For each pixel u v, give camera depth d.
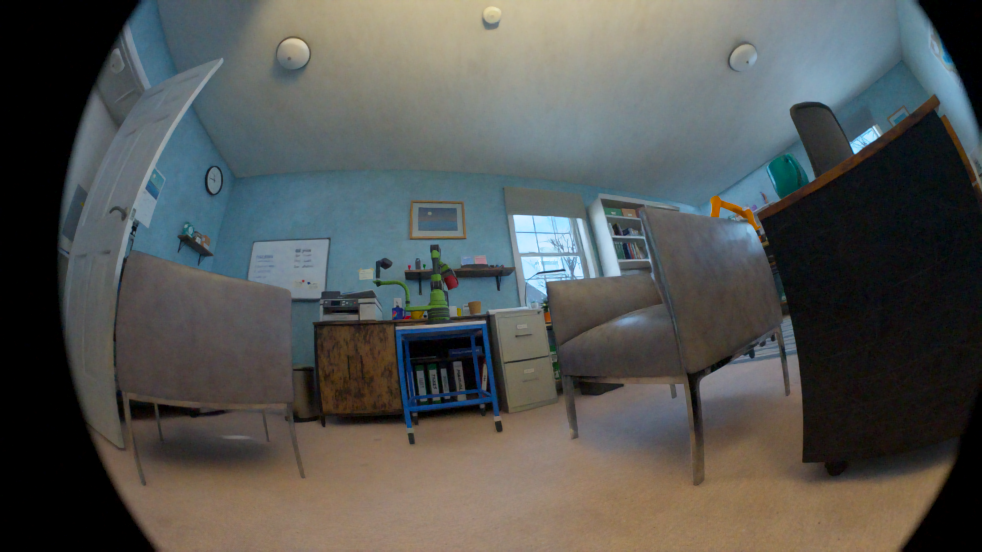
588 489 0.570
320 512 0.390
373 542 0.329
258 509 0.281
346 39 1.177
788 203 0.345
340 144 2.077
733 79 1.834
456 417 1.715
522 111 2.236
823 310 0.286
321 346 1.488
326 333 1.533
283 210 2.019
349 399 1.446
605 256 3.082
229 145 1.445
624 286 1.227
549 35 1.523
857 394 0.194
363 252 2.241
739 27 1.261
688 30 1.412
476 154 2.701
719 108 2.250
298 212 2.083
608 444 0.870
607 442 0.893
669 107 2.284
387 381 1.593
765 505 0.251
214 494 0.220
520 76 1.863
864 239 0.212
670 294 0.577
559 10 1.327
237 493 0.294
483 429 1.355
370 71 1.497
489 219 2.848
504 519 0.472
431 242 2.526
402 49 1.413
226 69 0.829
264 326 0.643
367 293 1.865
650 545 0.289
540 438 1.092
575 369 0.987
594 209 3.242
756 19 1.127
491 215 2.874
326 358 1.476
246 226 1.796
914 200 0.110
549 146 2.756
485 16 1.291
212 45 0.576
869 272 0.205
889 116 1.006
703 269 0.634
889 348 0.153
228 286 0.550
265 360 0.610
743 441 0.535
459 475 0.753
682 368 0.532
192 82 0.474
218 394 0.412
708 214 4.501
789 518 0.180
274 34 0.857
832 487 0.167
